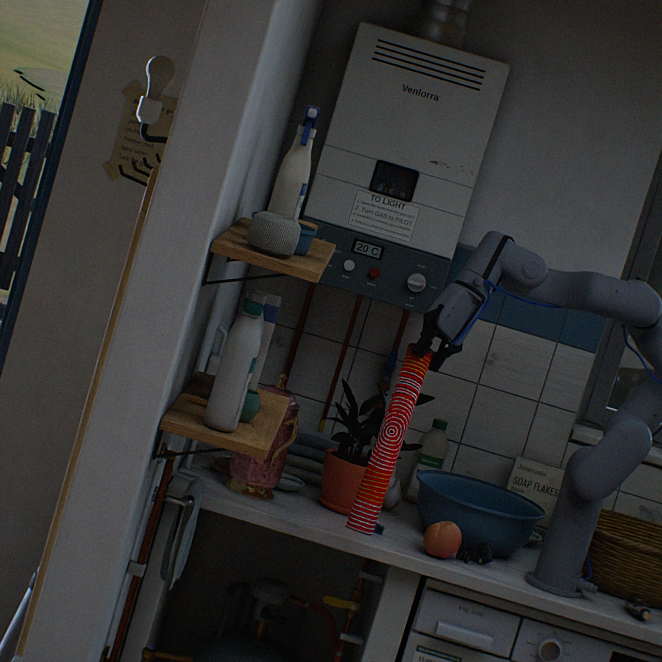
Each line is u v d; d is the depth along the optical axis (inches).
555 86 181.64
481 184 183.15
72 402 187.90
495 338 184.65
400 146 174.29
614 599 169.11
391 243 175.28
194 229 135.57
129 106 183.92
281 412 152.86
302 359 185.88
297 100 183.09
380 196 174.92
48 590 139.42
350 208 175.23
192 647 178.29
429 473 176.97
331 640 176.14
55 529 155.39
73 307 186.72
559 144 182.29
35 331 187.22
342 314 185.14
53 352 187.38
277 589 175.69
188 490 155.68
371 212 175.15
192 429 138.18
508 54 181.50
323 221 175.56
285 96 167.21
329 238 175.43
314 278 136.35
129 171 184.71
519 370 184.91
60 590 139.37
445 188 174.55
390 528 170.80
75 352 187.27
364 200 175.05
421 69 173.33
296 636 179.11
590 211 182.93
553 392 185.00
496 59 181.62
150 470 143.20
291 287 185.09
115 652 149.25
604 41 180.88
